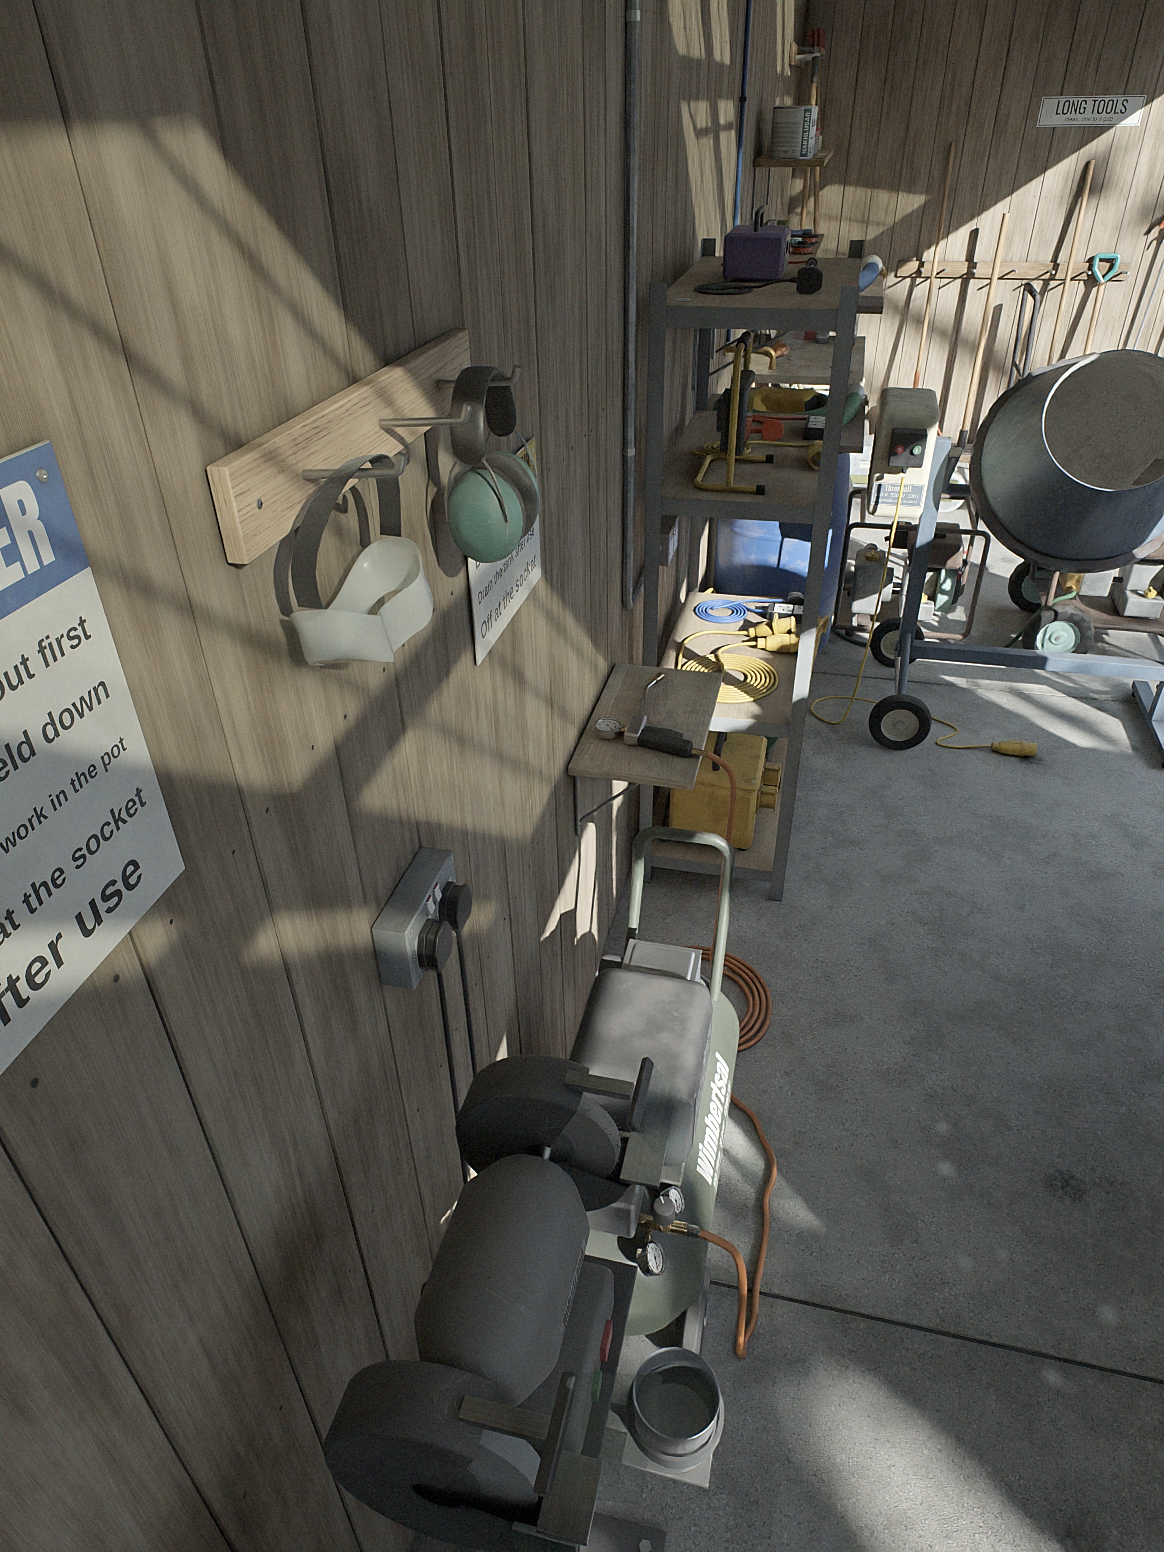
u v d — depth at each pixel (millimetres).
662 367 2021
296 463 763
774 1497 1568
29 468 528
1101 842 2915
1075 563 3005
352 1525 1242
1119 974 2480
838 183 5589
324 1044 986
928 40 5152
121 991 668
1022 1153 2067
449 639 1193
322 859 933
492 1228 863
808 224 5732
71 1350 661
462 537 1038
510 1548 776
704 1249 1570
